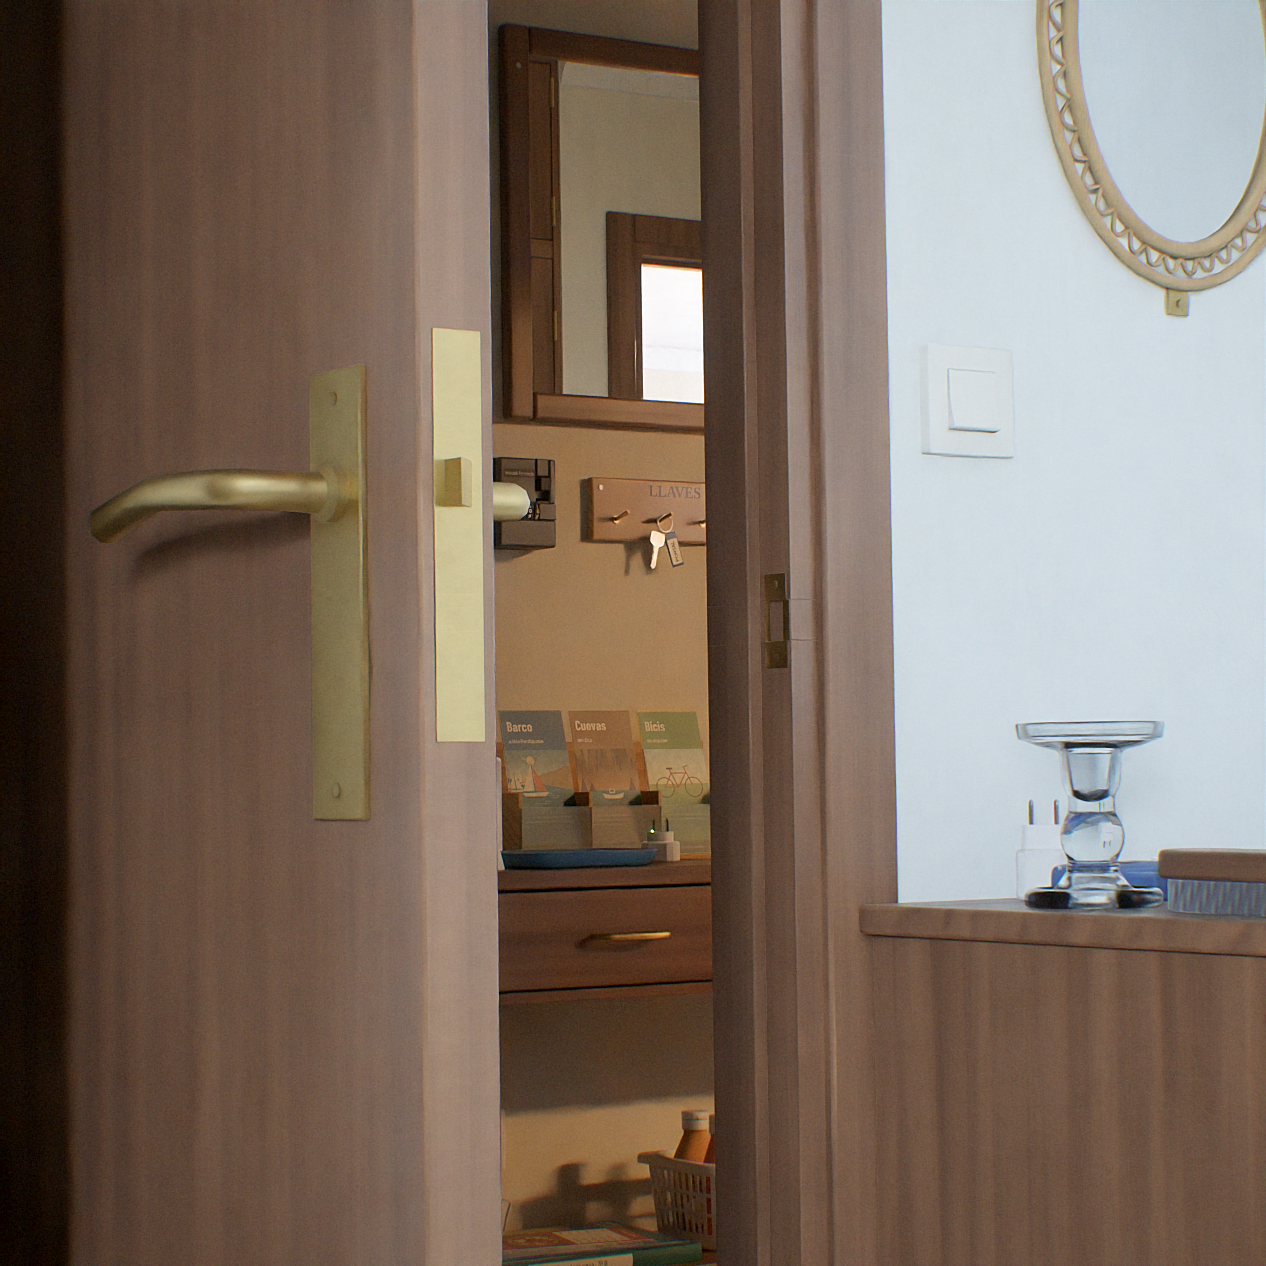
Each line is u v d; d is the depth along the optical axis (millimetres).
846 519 2305
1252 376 2562
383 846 1213
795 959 2273
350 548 1229
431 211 1205
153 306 1382
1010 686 2402
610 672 4444
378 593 1219
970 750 2377
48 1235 1455
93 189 1434
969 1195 2197
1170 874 2096
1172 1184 2026
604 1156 4399
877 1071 2287
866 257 2327
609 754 4398
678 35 4564
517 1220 4315
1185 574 2509
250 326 1308
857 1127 2283
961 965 2209
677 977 4090
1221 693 2525
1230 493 2541
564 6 4456
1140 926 2040
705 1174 4198
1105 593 2461
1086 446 2457
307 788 1262
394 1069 1203
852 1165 2279
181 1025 1349
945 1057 2222
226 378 1325
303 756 1265
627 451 4479
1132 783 2467
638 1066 4438
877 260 2333
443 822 1195
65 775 1448
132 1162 1385
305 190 1272
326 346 1256
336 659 1237
